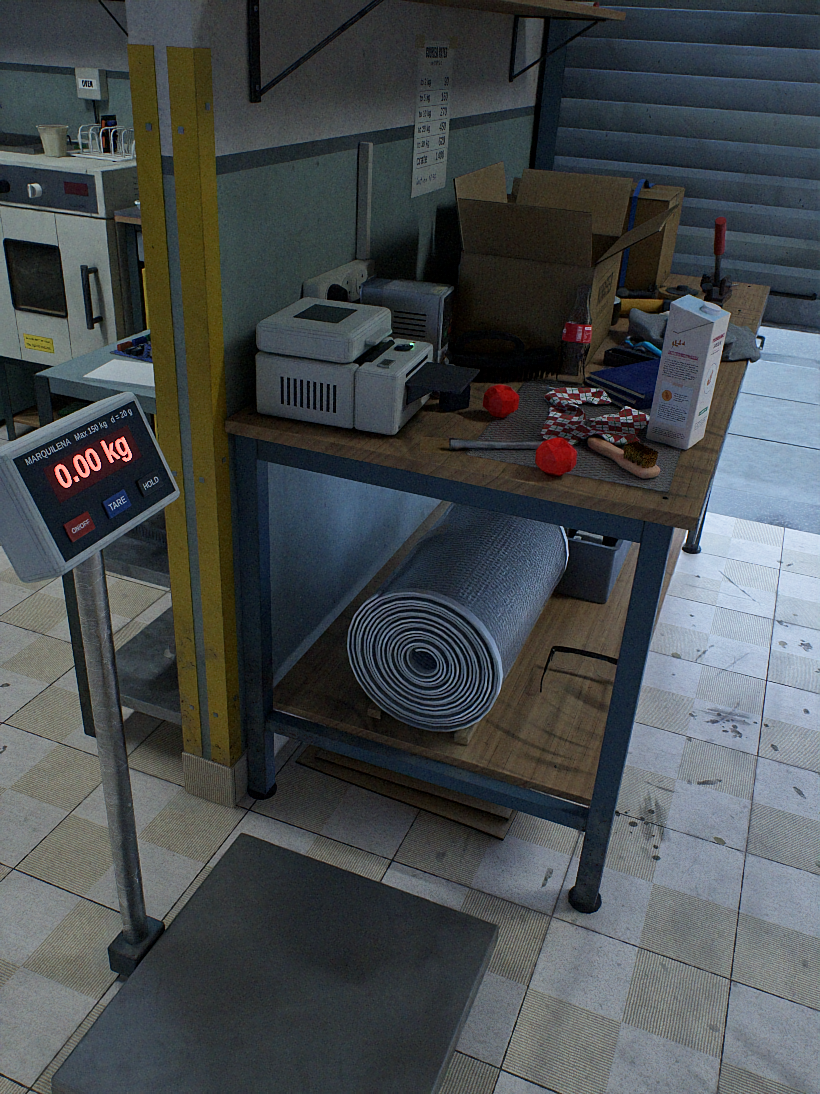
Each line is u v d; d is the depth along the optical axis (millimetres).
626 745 1494
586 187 1983
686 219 2693
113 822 1366
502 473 1363
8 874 1686
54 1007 1465
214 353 1434
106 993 1490
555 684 1897
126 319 2969
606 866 1770
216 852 1754
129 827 1379
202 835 1789
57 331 3025
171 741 2017
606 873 1755
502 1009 1499
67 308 2970
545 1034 1465
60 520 1044
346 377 1428
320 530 1962
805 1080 1419
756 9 2424
